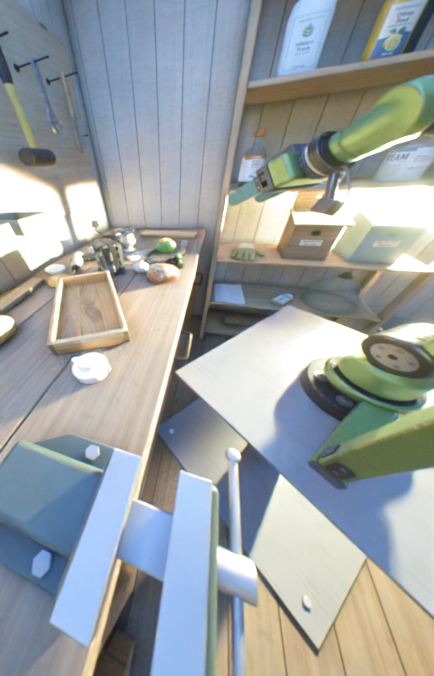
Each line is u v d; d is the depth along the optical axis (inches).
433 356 11.29
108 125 37.26
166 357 15.79
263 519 26.95
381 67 19.94
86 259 32.23
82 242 41.42
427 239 35.69
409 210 29.86
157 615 21.96
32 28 24.88
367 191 31.36
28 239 29.15
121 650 18.58
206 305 46.84
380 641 19.99
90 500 7.78
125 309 21.51
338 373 16.24
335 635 20.40
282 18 25.06
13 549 7.89
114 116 36.13
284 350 22.55
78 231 39.70
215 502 6.99
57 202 32.75
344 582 22.61
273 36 26.07
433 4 19.72
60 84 30.05
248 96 25.83
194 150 36.26
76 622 4.95
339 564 23.62
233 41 27.19
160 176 40.62
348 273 37.83
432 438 6.92
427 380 12.70
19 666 6.22
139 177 41.78
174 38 28.38
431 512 11.94
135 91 33.16
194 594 5.15
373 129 8.80
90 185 40.45
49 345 15.51
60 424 12.13
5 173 24.24
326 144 10.50
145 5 27.18
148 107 34.05
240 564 6.55
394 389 13.46
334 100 28.19
